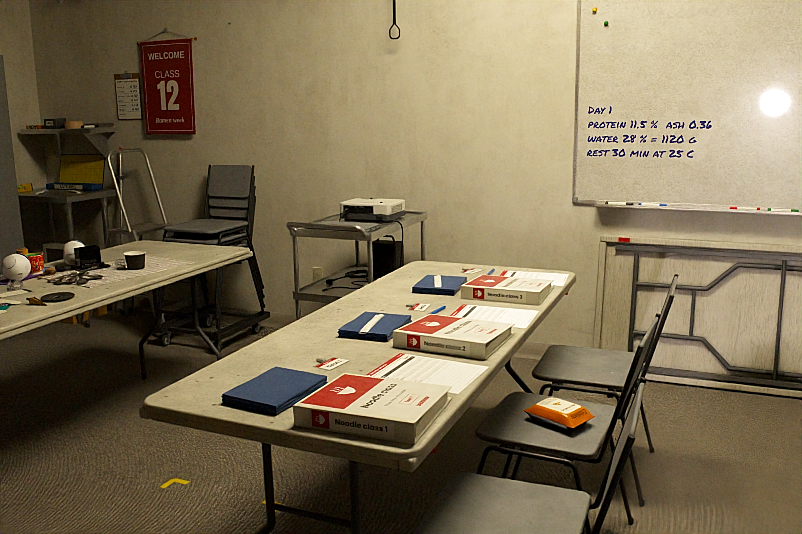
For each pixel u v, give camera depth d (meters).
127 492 2.850
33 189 5.376
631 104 3.788
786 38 3.443
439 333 2.201
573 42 3.853
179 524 2.626
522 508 1.868
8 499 2.794
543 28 3.900
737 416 3.441
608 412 2.438
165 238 4.511
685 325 3.826
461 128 4.193
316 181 4.638
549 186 4.058
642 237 3.874
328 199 4.630
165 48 4.870
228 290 5.089
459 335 2.180
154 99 4.984
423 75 4.220
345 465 3.054
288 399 1.791
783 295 3.618
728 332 3.744
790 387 3.615
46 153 5.534
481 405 3.640
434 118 4.245
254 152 4.780
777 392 3.644
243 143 4.800
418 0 4.142
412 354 2.165
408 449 1.569
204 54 4.786
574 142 3.939
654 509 2.670
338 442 1.614
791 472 2.903
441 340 2.156
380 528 2.590
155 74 4.943
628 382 2.070
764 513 2.618
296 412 1.685
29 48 5.351
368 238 3.547
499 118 4.093
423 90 4.238
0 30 5.117
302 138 4.617
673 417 3.451
